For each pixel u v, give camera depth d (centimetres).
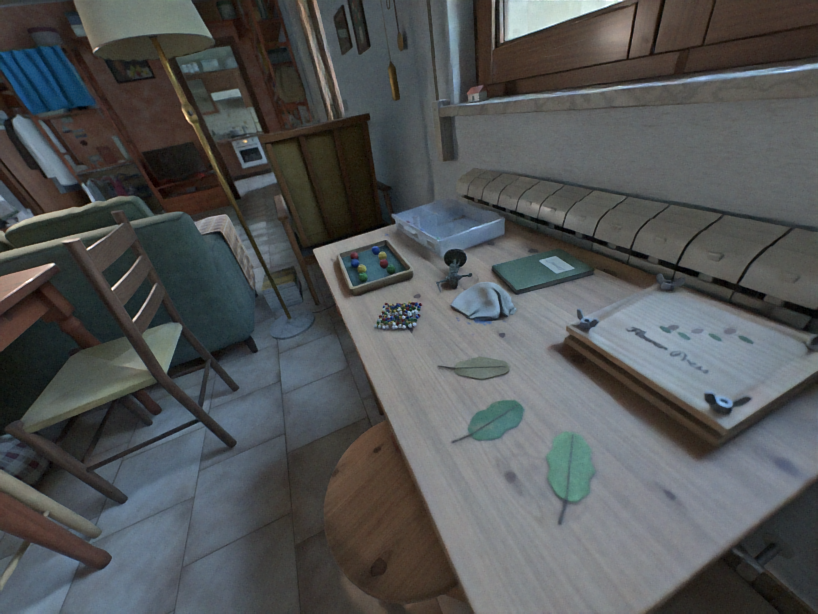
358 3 151.4
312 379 150.4
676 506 25.8
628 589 22.3
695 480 27.1
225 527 100.8
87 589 93.0
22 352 129.2
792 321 40.4
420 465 32.3
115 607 88.1
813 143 41.3
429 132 133.8
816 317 44.4
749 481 26.4
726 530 24.1
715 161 51.0
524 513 27.2
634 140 61.0
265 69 411.8
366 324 54.5
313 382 148.6
